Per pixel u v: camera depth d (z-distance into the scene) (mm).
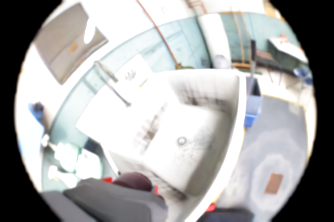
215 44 1201
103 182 78
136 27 512
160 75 648
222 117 572
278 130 541
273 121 642
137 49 585
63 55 220
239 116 227
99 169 324
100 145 487
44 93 185
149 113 648
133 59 569
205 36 1211
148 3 466
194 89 583
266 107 793
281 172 259
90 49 340
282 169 268
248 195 399
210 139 531
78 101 380
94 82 435
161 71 809
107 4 252
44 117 199
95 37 330
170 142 655
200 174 429
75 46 258
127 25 456
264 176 410
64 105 311
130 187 107
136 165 500
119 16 377
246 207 310
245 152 717
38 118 129
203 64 1391
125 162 445
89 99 433
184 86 615
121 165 377
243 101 244
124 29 455
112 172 314
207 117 633
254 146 684
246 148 734
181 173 482
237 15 663
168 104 766
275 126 595
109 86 461
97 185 65
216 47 1240
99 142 514
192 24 1036
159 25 648
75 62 299
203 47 1399
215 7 775
